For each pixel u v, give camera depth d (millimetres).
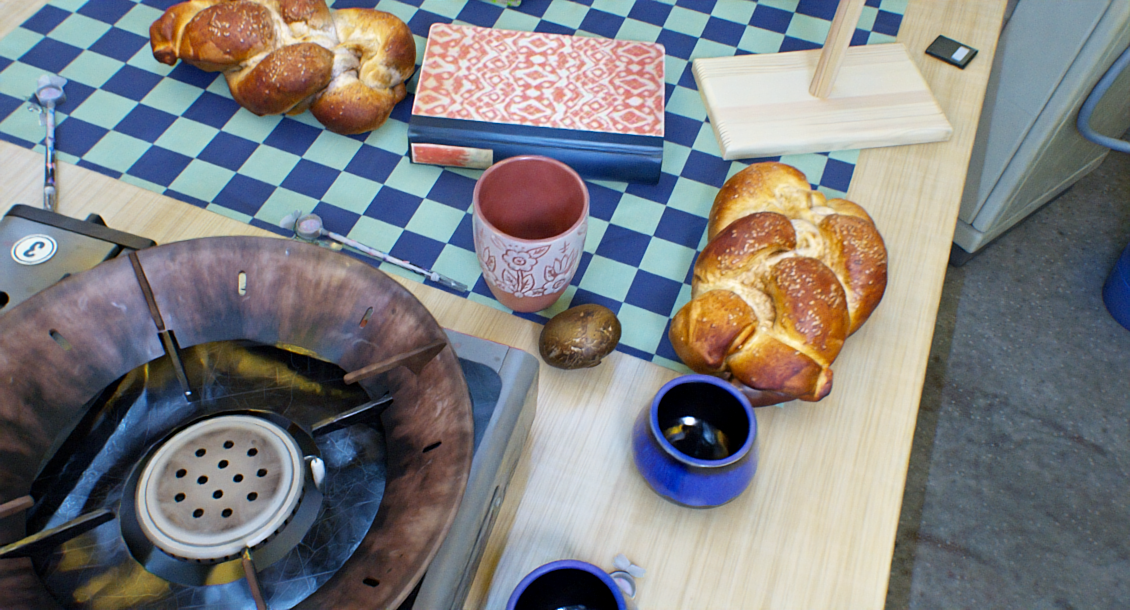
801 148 866
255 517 534
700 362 686
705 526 652
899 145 885
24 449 538
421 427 543
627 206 823
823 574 638
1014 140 1561
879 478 682
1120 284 1717
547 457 676
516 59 875
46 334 558
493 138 817
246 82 828
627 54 888
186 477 546
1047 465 1568
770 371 673
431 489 513
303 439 659
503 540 638
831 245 734
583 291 765
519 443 636
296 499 545
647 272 780
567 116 835
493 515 599
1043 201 1798
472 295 757
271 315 594
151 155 826
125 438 580
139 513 536
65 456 572
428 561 476
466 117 827
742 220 724
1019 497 1531
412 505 514
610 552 637
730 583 630
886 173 863
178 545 526
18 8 924
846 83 907
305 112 868
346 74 838
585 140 818
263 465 553
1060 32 1430
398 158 842
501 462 584
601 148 816
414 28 947
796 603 625
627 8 984
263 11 840
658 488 636
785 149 863
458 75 858
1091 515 1522
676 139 875
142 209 791
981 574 1453
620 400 707
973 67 953
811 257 710
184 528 529
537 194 736
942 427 1598
